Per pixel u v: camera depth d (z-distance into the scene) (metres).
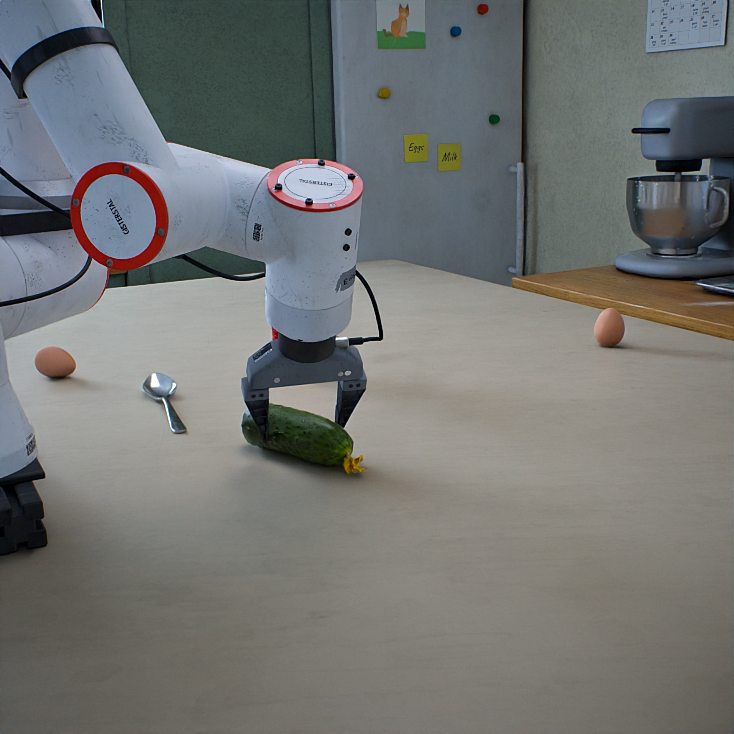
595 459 0.962
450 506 0.859
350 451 0.949
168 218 0.705
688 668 0.603
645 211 1.934
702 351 1.367
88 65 0.710
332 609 0.687
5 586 0.737
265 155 2.587
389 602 0.694
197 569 0.754
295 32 2.554
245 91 2.526
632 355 1.357
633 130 1.926
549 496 0.874
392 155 2.697
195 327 1.627
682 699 0.572
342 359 0.913
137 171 0.699
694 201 1.887
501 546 0.777
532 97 2.852
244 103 2.531
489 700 0.576
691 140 1.892
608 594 0.696
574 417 1.094
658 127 1.909
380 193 2.705
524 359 1.354
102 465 0.989
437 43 2.689
